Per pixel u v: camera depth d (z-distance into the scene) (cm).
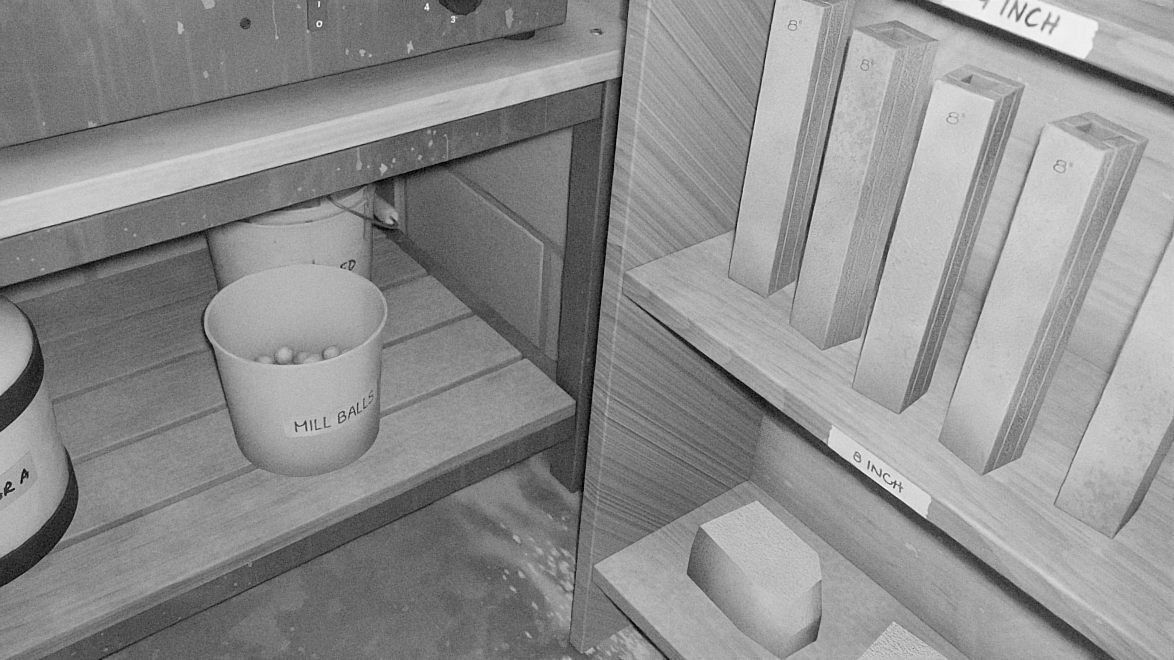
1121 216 67.6
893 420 66.3
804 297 71.6
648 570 95.2
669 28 68.5
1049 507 61.1
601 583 95.1
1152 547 59.2
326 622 103.3
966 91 55.7
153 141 71.7
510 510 116.5
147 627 90.5
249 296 102.2
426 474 102.5
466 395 110.9
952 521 60.8
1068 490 60.1
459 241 137.7
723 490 103.4
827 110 70.0
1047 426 66.8
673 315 74.8
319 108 77.1
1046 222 54.5
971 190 58.1
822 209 67.9
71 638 85.8
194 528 94.4
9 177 66.8
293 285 104.2
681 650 88.6
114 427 103.8
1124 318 69.6
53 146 70.3
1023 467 63.7
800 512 100.9
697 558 93.0
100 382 109.0
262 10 72.8
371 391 99.4
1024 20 48.1
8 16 63.4
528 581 108.9
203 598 92.9
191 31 70.5
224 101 77.1
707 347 73.0
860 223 66.2
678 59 70.4
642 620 91.5
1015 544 58.7
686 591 93.6
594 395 85.7
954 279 62.6
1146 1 47.5
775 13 66.6
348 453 100.7
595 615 100.1
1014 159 72.1
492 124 86.5
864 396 68.0
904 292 63.0
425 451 103.9
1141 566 58.0
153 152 70.5
